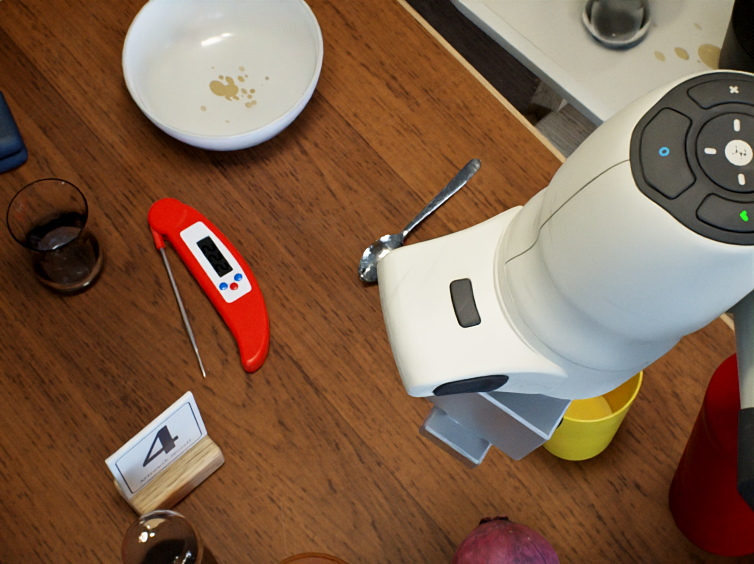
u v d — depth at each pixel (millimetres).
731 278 601
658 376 1165
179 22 1271
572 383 713
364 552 1119
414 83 1276
